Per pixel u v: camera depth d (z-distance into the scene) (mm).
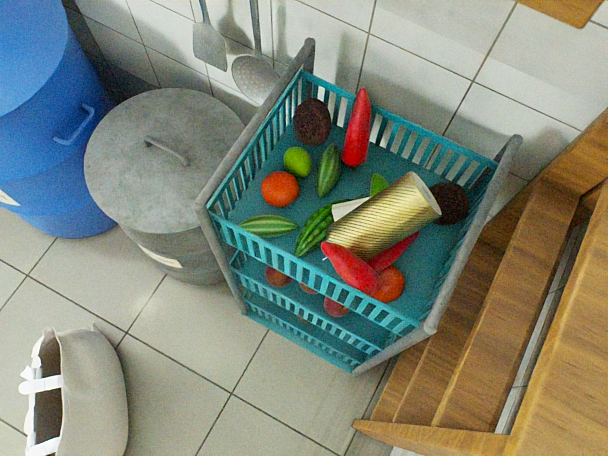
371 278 617
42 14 882
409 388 787
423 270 726
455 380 570
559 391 347
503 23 563
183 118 958
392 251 675
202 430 1192
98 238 1340
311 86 760
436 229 748
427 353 805
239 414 1208
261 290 920
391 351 734
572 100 607
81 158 1043
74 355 1033
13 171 959
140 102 972
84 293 1288
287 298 870
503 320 595
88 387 1024
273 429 1200
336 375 1249
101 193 905
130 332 1261
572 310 366
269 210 746
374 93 783
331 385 1241
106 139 940
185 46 940
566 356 355
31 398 950
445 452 525
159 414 1200
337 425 1210
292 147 751
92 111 956
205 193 592
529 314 599
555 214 645
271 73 812
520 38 568
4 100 822
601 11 496
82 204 1158
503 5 544
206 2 795
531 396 350
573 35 533
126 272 1312
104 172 916
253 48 839
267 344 1267
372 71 741
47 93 866
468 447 425
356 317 959
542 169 742
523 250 627
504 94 653
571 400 345
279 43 793
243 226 711
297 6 701
